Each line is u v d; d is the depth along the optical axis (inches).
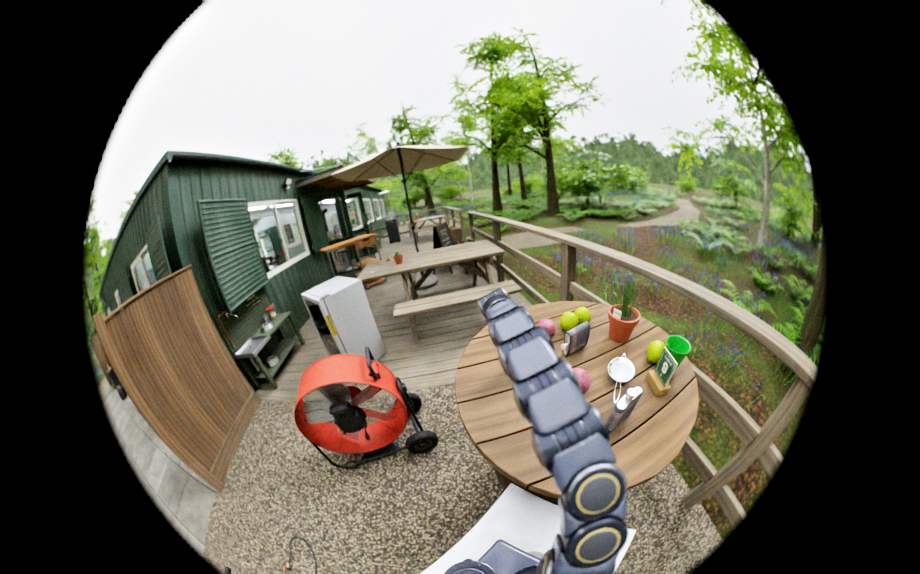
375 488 35.40
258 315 79.64
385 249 299.45
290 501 26.70
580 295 58.42
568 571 2.10
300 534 18.80
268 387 67.17
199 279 45.99
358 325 73.99
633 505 19.11
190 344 33.13
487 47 273.52
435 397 62.66
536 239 219.86
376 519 27.69
